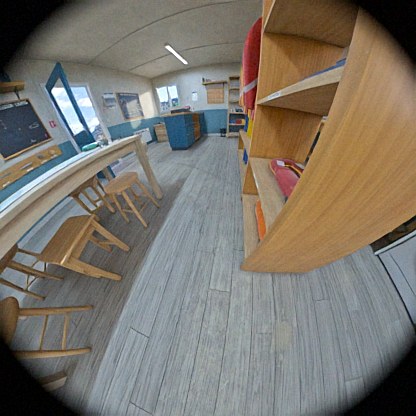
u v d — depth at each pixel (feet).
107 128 6.280
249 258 1.676
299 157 2.312
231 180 4.784
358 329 0.818
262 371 0.845
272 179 1.825
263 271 2.031
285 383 0.643
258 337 1.241
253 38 1.197
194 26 2.803
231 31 3.194
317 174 0.456
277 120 1.888
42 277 1.527
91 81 3.881
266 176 1.904
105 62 3.734
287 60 1.070
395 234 1.614
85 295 1.590
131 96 7.312
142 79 7.725
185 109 7.425
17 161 1.814
